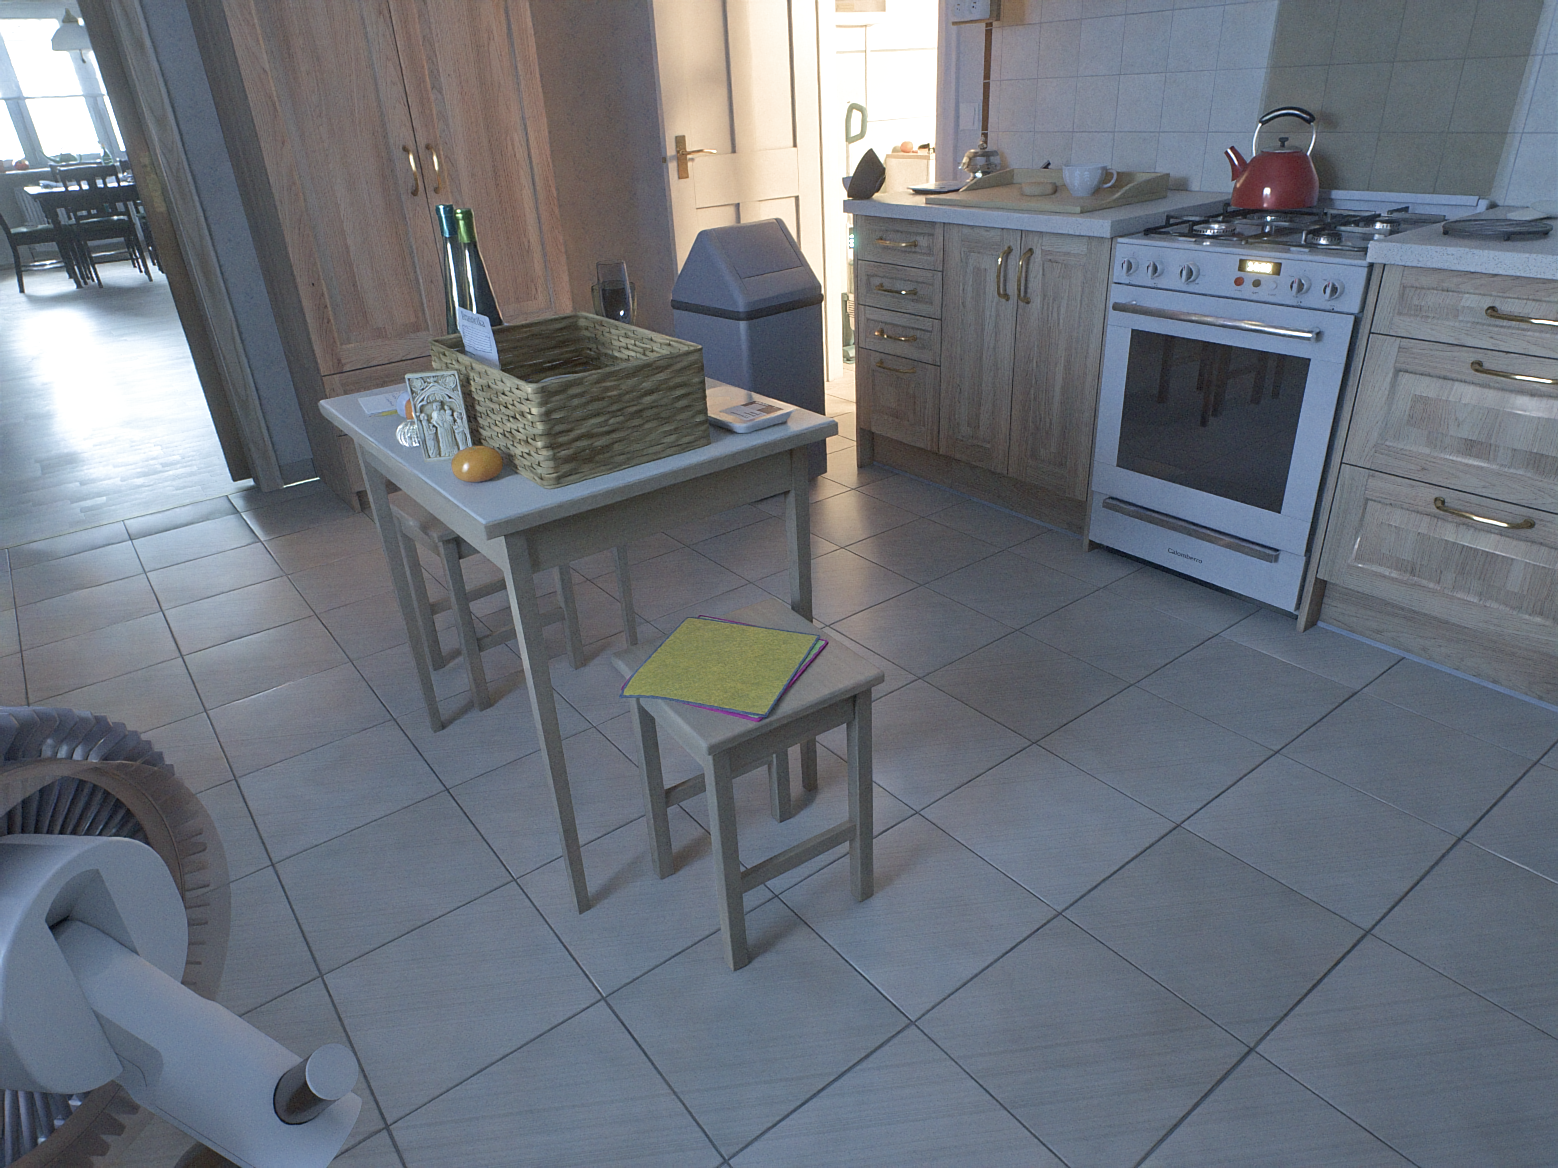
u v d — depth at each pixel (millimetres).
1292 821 1795
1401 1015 1424
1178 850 1745
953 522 3065
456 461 1398
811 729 1462
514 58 3186
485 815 1927
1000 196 2807
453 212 1620
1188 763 1958
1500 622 2020
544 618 2295
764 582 2764
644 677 1479
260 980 1590
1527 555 1946
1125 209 2558
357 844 1871
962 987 1511
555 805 1579
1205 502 2447
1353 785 1875
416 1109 1375
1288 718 2074
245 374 3454
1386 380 2048
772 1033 1452
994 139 3330
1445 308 1924
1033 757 2001
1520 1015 1415
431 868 1802
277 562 3064
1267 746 1994
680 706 1417
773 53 3812
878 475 3459
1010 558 2819
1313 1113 1300
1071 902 1650
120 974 507
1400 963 1505
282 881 1793
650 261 4263
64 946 503
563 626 2358
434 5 2995
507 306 3443
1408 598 2151
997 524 3034
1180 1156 1258
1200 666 2268
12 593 2958
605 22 3809
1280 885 1659
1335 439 2190
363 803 1980
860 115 4663
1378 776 1894
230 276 3344
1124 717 2107
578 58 3794
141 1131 1364
